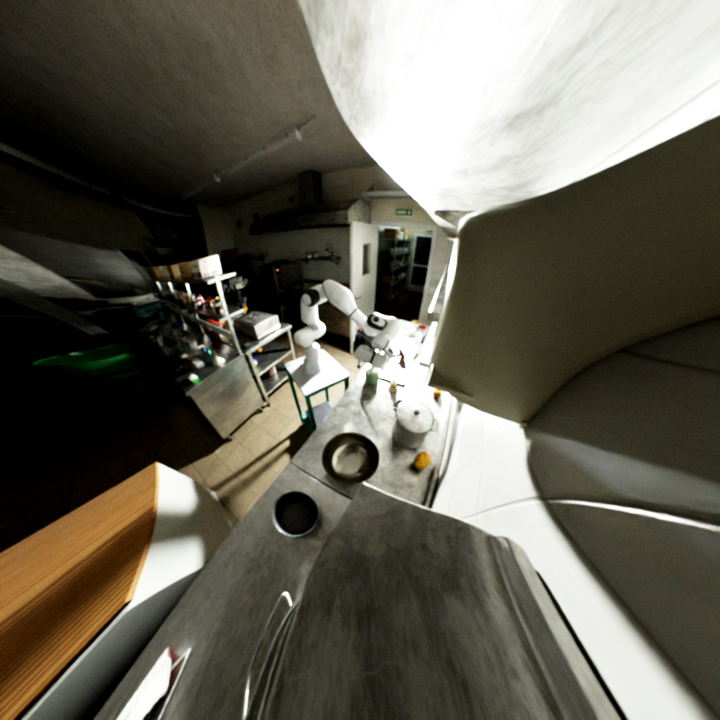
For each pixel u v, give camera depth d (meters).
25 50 1.503
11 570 0.663
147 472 0.819
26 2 1.283
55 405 2.120
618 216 0.137
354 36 0.133
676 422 0.146
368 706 0.158
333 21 0.129
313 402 2.384
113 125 1.755
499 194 0.364
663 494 0.144
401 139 0.206
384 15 0.128
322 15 0.128
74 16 1.235
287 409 2.276
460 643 0.173
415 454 0.937
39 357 3.132
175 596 0.687
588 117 0.220
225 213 3.954
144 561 0.611
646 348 0.166
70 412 2.009
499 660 0.172
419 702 0.159
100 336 3.043
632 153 0.276
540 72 0.168
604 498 0.161
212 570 0.504
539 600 0.180
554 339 0.192
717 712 0.140
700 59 0.214
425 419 0.904
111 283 3.868
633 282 0.147
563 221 0.147
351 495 0.766
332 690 0.160
